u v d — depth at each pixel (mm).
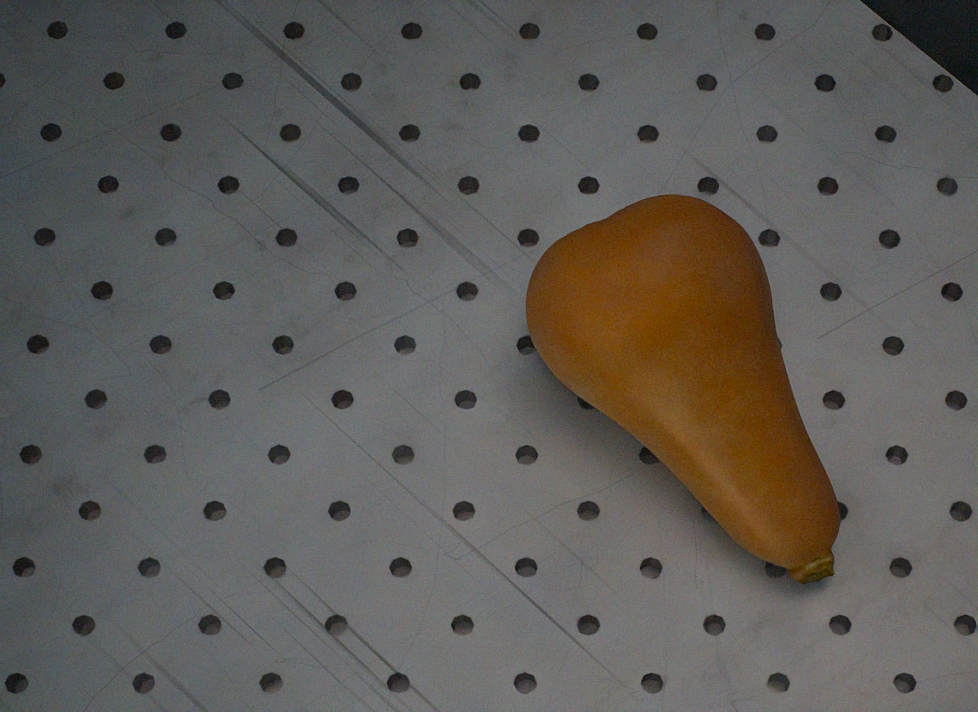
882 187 746
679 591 711
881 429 725
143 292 734
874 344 732
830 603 711
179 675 703
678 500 719
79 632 717
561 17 759
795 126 751
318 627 707
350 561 713
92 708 700
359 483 719
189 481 718
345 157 746
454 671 704
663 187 745
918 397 728
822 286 739
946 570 714
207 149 746
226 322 732
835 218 743
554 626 708
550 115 751
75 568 711
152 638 706
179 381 726
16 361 727
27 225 739
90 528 714
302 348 730
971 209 744
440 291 735
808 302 736
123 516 715
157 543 713
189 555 712
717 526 717
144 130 748
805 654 707
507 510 717
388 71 754
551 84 753
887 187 746
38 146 746
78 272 735
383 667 704
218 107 750
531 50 756
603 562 713
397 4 760
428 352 730
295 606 709
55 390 725
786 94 754
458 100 752
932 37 126
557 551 714
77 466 719
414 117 750
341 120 749
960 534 717
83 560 712
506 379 728
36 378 726
